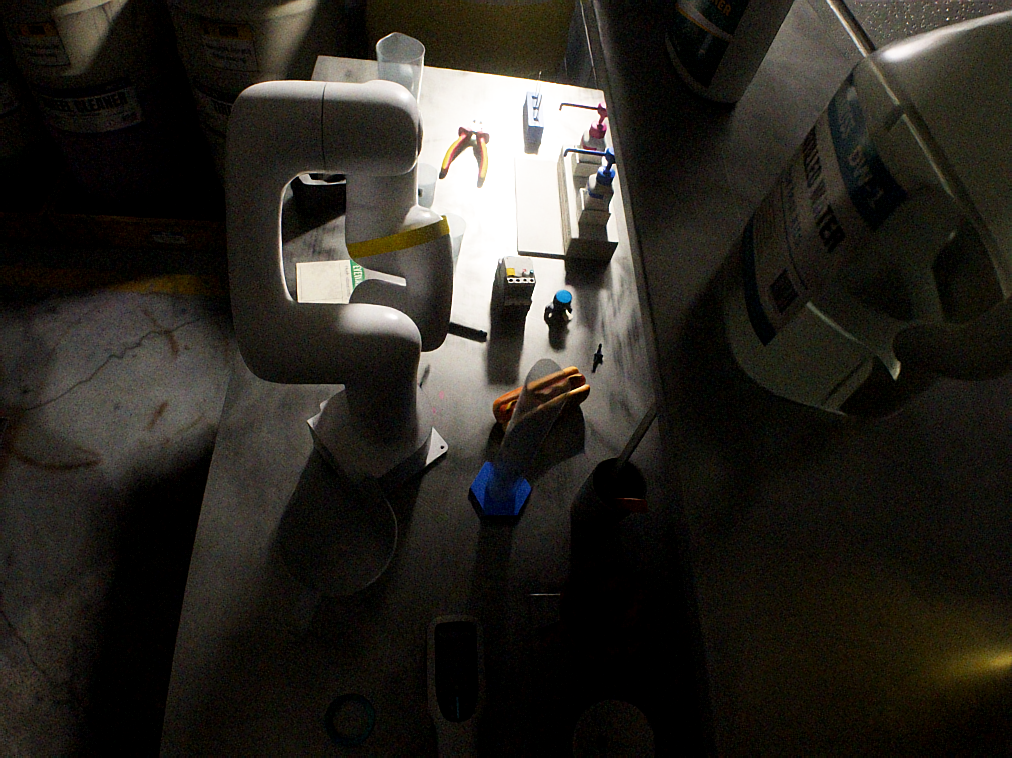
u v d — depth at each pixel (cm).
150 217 182.3
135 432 160.7
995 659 24.9
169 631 138.0
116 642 134.1
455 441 79.7
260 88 46.7
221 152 170.4
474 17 131.3
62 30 127.0
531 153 111.5
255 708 60.2
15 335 167.6
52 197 178.1
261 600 65.8
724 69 39.8
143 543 146.8
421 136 51.0
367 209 60.3
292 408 78.0
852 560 26.3
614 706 57.4
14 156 171.6
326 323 52.5
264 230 49.6
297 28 139.1
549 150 112.9
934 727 22.9
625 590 63.1
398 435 68.3
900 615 25.3
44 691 124.8
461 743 57.1
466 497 76.1
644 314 32.3
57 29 126.2
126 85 148.7
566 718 64.8
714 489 26.9
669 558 76.8
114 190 175.0
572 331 92.3
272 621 64.9
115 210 179.5
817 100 46.2
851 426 30.1
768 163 40.2
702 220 35.8
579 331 92.6
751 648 23.5
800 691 22.9
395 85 52.8
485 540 73.8
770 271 26.8
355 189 59.8
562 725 64.3
